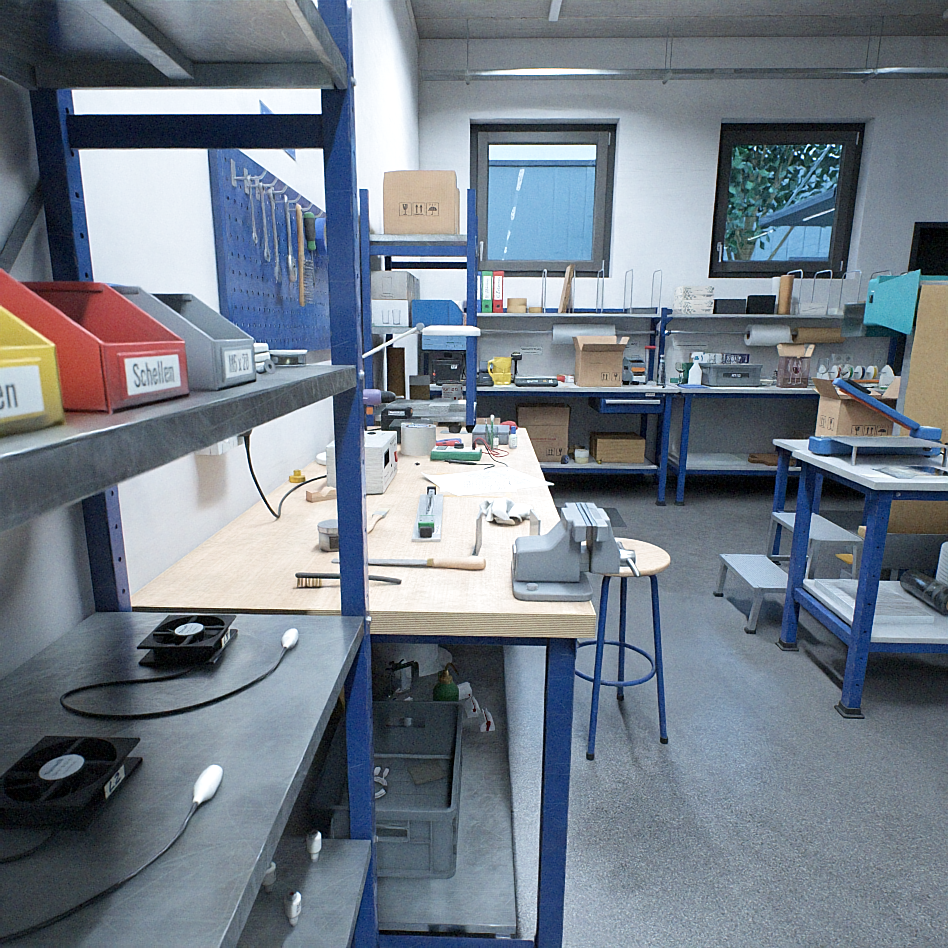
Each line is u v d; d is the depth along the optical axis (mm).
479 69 5160
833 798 1881
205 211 1341
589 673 2561
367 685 976
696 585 3460
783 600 3273
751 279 5445
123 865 506
